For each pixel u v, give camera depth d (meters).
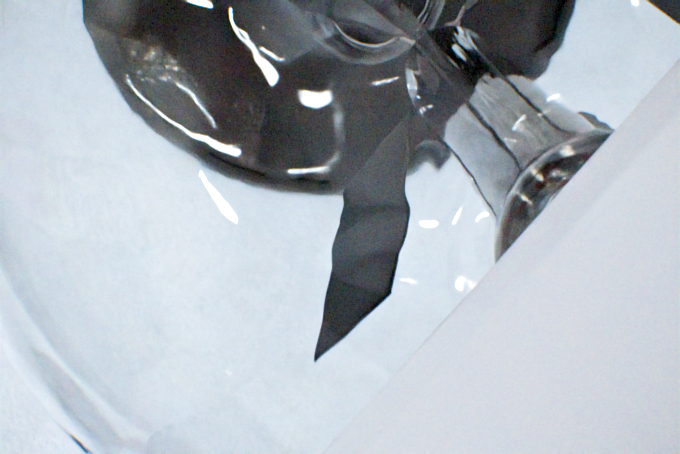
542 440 0.053
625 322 0.052
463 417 0.059
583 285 0.056
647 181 0.056
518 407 0.055
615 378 0.051
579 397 0.052
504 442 0.055
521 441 0.054
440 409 0.061
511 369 0.057
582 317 0.055
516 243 0.065
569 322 0.055
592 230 0.057
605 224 0.057
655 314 0.051
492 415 0.057
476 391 0.059
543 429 0.053
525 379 0.056
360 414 0.069
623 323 0.052
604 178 0.059
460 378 0.061
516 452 0.054
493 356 0.059
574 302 0.056
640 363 0.050
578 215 0.059
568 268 0.058
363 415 0.069
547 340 0.056
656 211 0.054
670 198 0.054
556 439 0.052
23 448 0.289
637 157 0.057
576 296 0.056
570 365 0.054
